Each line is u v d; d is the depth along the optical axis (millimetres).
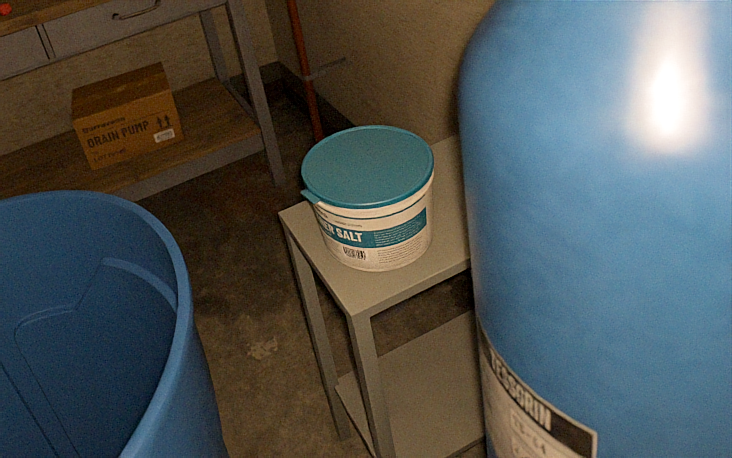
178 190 2254
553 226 408
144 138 2043
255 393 1446
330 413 1360
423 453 1073
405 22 1475
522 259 450
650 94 349
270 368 1497
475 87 457
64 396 1135
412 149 902
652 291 378
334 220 865
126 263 973
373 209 824
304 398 1406
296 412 1380
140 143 2047
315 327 1149
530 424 528
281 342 1558
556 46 393
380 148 922
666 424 423
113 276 989
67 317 1065
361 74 1833
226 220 2038
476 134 457
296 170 2198
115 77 2191
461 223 937
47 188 2007
